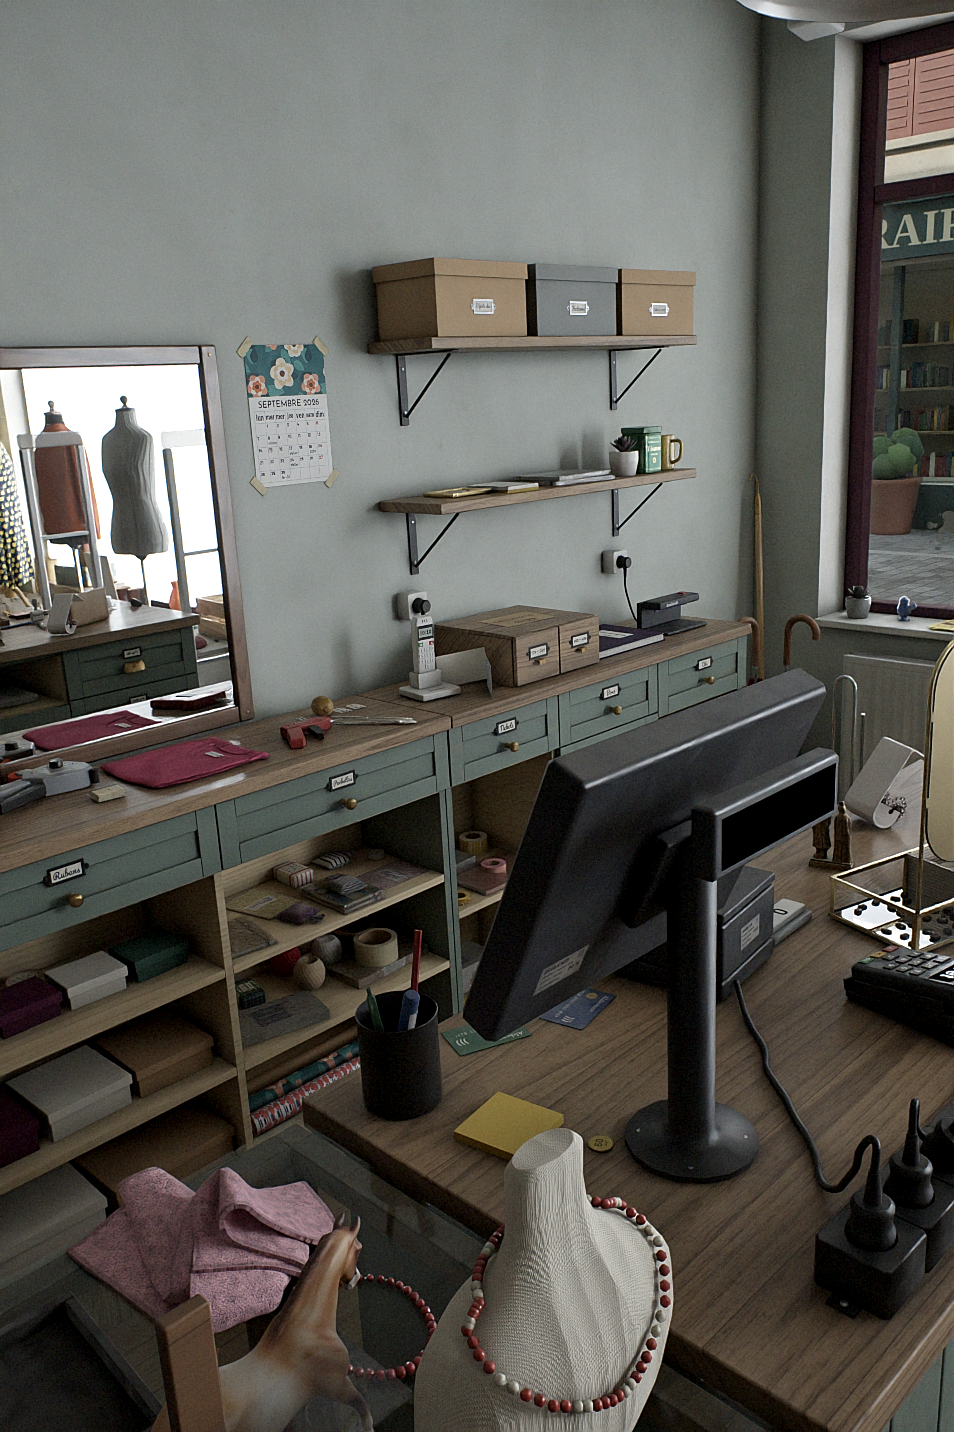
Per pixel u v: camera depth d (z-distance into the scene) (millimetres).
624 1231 744
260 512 2578
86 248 2210
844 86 3499
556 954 980
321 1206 1021
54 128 2133
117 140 2219
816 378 3707
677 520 3673
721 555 3878
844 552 3953
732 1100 1155
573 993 1059
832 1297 899
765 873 1398
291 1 2431
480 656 2829
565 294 2847
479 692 2761
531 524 3202
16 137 2089
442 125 2764
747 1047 1245
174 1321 512
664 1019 1308
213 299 2414
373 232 2672
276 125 2453
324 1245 765
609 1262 716
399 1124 1143
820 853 1688
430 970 2705
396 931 2870
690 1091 1058
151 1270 952
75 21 2129
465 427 2971
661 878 999
